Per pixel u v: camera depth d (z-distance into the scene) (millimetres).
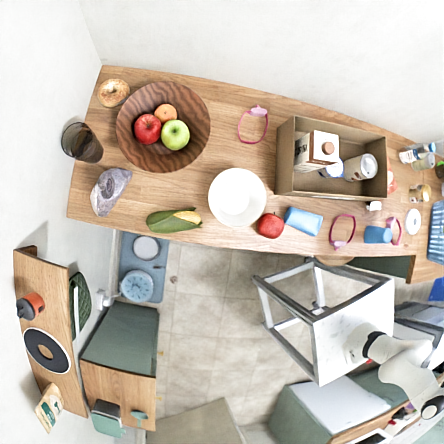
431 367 926
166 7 497
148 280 1455
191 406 1456
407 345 593
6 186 362
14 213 398
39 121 463
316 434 889
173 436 1092
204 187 781
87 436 474
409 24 371
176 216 703
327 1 404
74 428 402
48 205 572
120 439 946
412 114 747
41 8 315
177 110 775
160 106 734
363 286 1813
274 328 1494
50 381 343
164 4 487
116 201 728
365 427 755
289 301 1126
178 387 1473
